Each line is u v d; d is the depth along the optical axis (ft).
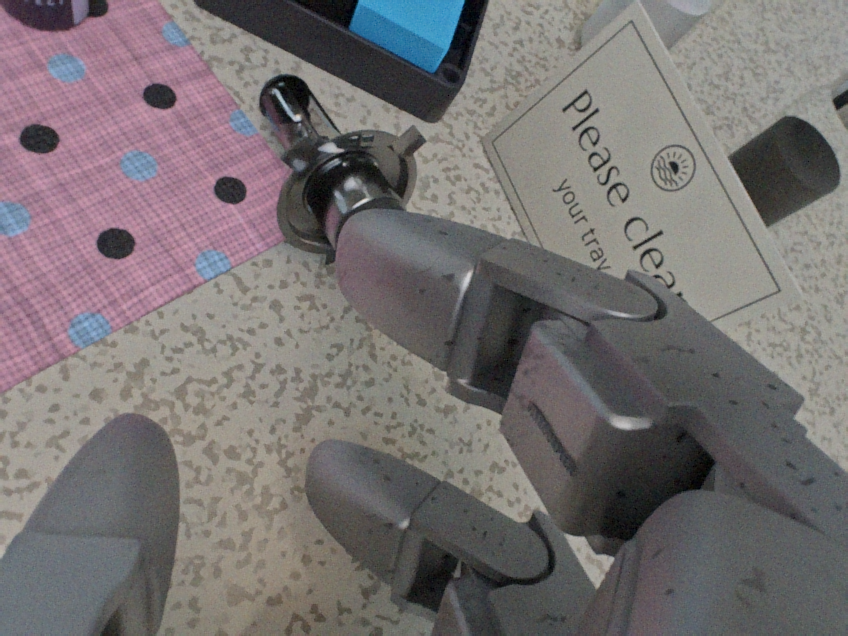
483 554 0.395
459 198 0.735
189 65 0.652
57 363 0.513
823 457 0.222
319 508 0.464
